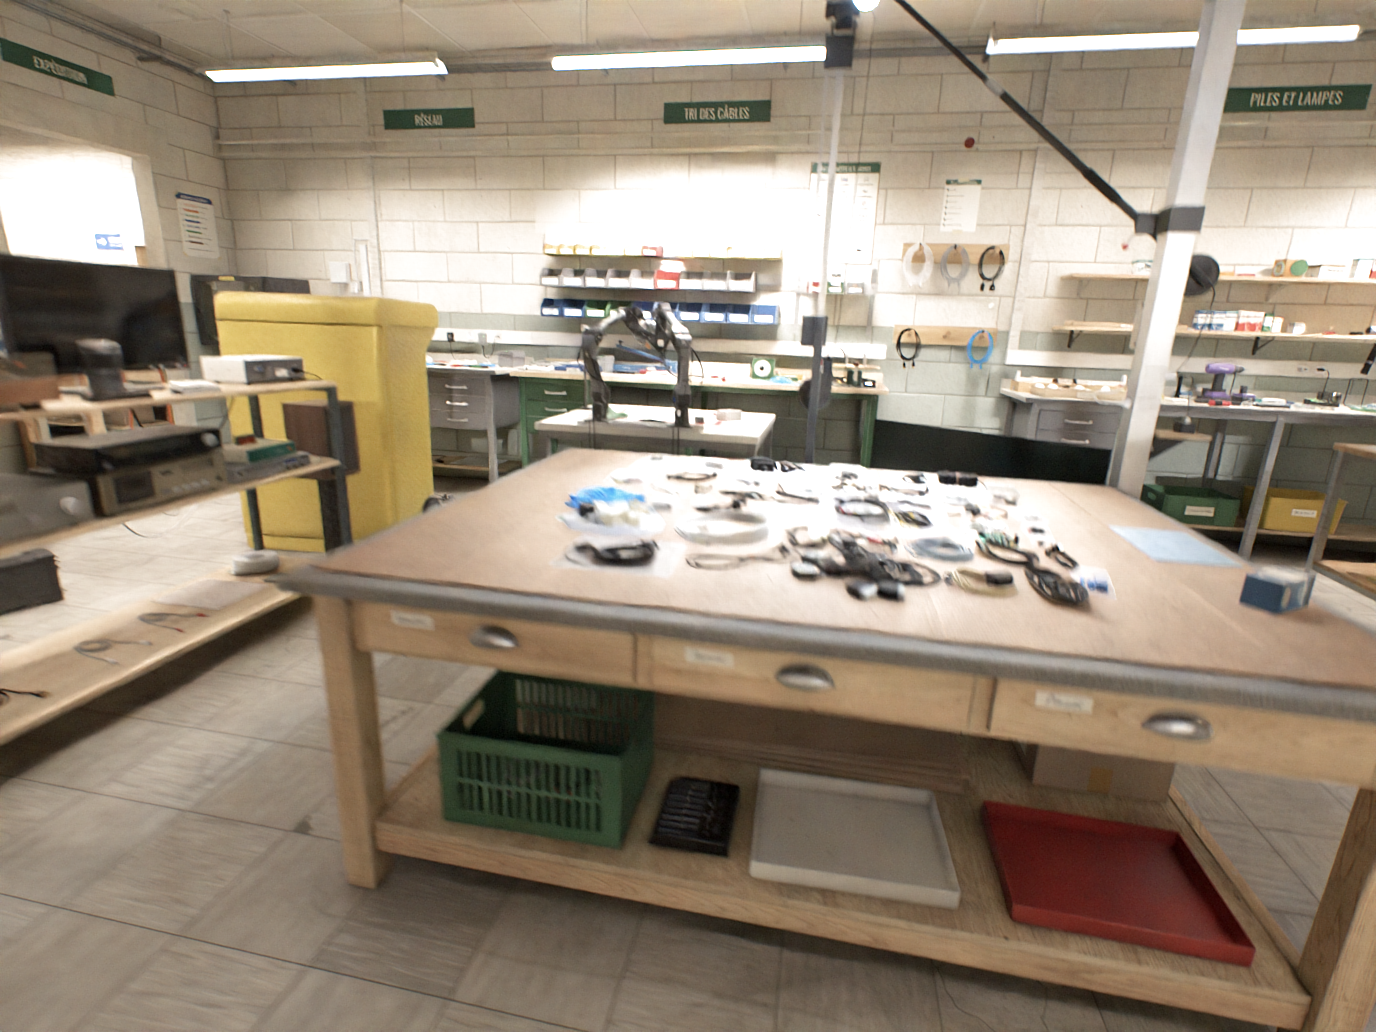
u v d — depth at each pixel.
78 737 1.983
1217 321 3.943
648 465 2.305
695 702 1.887
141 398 2.079
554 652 1.265
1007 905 1.298
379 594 1.244
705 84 4.309
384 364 3.338
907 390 4.531
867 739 1.744
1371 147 3.734
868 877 1.358
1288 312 3.999
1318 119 3.747
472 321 5.013
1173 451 4.305
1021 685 1.105
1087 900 1.321
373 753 1.446
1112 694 1.079
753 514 1.706
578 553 1.451
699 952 1.372
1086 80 3.912
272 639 2.615
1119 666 1.047
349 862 1.487
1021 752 1.759
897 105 4.130
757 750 1.716
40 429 4.047
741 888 1.326
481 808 1.509
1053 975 1.232
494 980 1.299
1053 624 1.176
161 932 1.374
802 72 4.186
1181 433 2.289
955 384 4.462
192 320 4.947
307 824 1.677
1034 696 1.105
